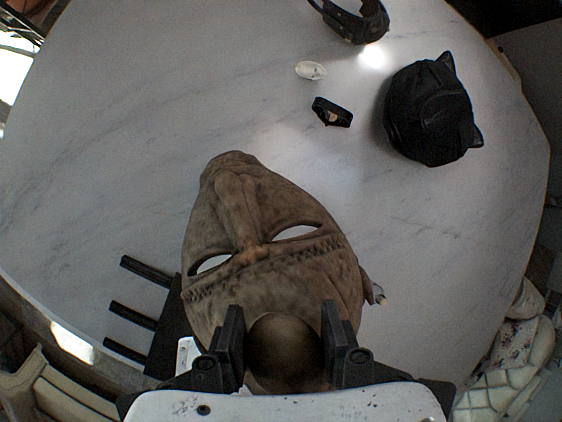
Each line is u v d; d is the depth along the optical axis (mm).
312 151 521
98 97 427
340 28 452
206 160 487
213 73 468
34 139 400
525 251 744
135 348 501
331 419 56
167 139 468
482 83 596
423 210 589
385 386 65
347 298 192
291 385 113
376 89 531
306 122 512
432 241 607
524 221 715
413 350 652
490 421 887
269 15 470
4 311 967
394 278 596
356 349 101
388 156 554
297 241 202
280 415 60
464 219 624
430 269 617
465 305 677
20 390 566
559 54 513
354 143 536
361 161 543
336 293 173
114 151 450
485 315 722
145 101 450
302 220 226
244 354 130
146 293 493
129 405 75
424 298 627
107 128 441
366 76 524
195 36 449
